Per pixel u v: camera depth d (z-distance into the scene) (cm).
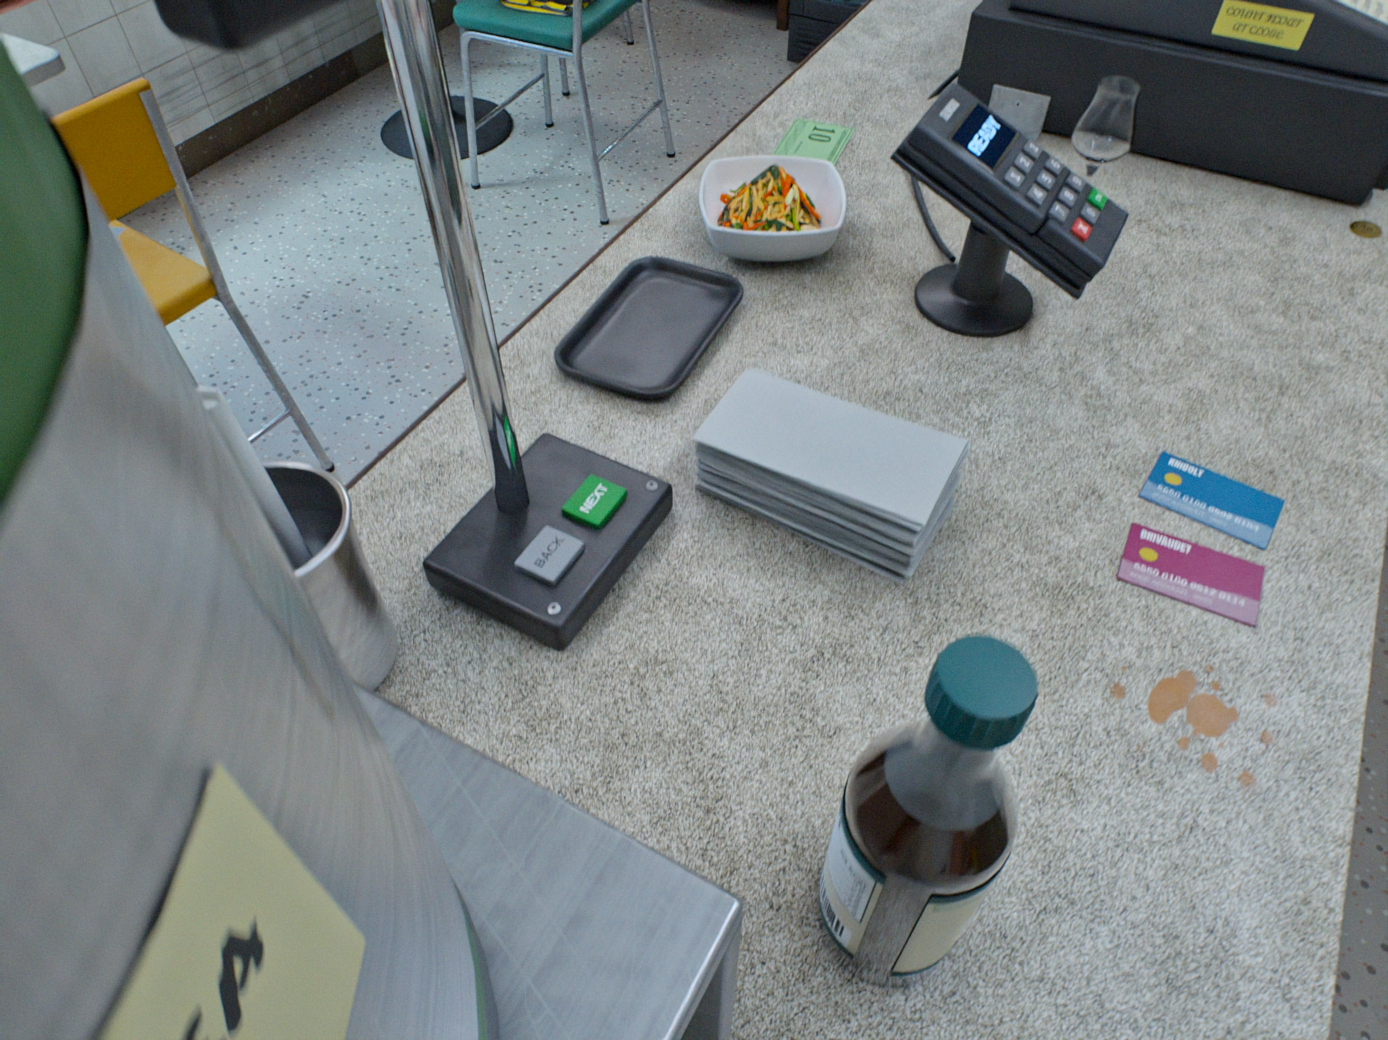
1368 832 148.3
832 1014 45.8
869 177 95.6
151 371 10.4
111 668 8.4
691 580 62.9
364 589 53.3
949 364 76.8
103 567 8.4
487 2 240.9
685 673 58.2
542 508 63.4
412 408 213.4
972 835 35.0
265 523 14.8
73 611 7.9
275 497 49.2
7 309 7.6
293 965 12.1
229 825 10.4
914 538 59.2
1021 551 64.2
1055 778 53.6
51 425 7.8
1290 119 88.9
